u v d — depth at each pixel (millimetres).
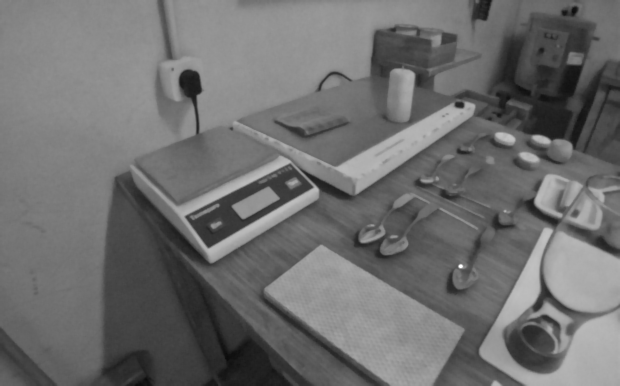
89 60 498
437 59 943
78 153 544
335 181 547
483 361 312
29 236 529
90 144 554
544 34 1515
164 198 463
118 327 746
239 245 445
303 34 808
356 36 950
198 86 591
